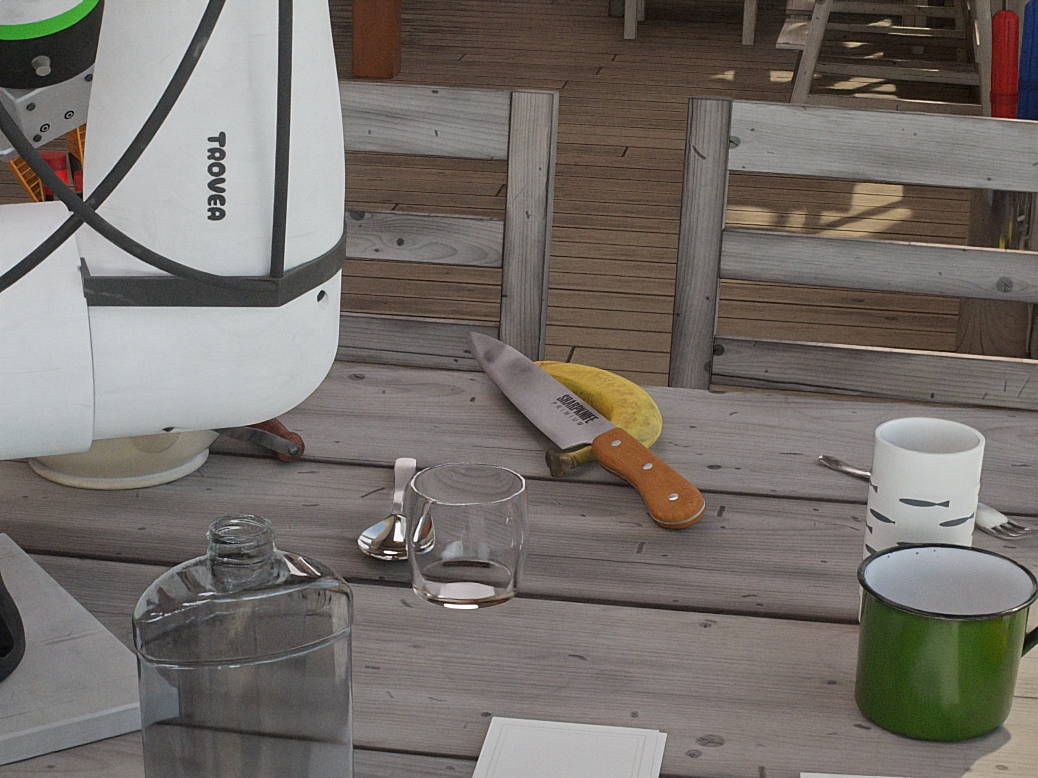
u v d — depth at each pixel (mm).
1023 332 3639
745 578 1215
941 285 1908
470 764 1005
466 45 6657
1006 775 1005
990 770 1009
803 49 5180
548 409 1419
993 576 1068
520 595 1191
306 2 933
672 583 1207
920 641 1010
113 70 939
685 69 6366
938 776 1004
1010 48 3469
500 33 6880
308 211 974
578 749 1017
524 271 1953
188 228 953
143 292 964
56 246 842
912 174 1887
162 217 952
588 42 6760
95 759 998
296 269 980
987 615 997
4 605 1049
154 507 1294
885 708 1036
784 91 6085
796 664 1114
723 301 4110
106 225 819
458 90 1922
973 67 5645
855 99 5173
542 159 1922
